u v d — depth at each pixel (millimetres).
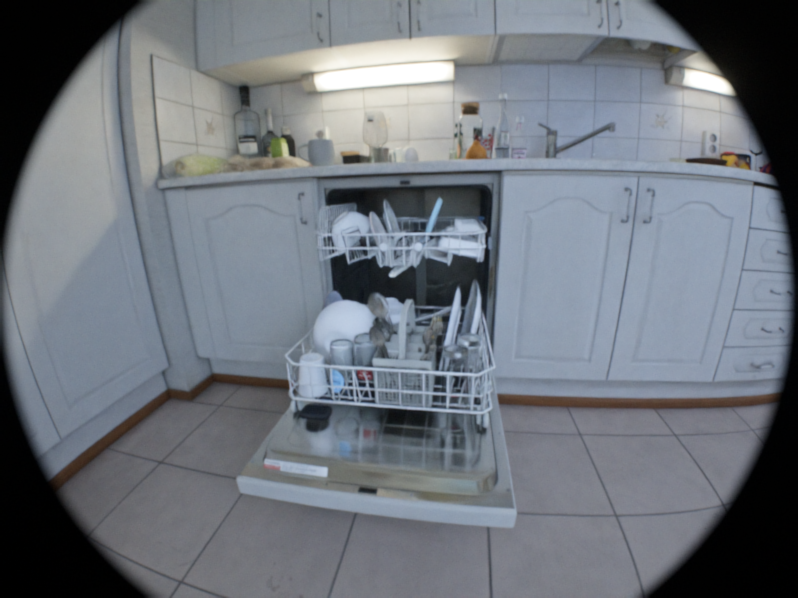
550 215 1016
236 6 1194
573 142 1299
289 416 885
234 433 1171
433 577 688
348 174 1050
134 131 1051
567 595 616
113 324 1074
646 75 1308
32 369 787
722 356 1049
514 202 1022
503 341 1164
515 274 1088
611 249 1015
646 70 1301
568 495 878
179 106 1227
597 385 1230
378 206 1647
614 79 1341
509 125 1478
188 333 1362
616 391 1225
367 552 751
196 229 1224
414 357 858
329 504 686
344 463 724
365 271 1704
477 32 1110
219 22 1223
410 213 1633
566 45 1179
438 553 744
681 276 999
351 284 1476
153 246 1175
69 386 907
